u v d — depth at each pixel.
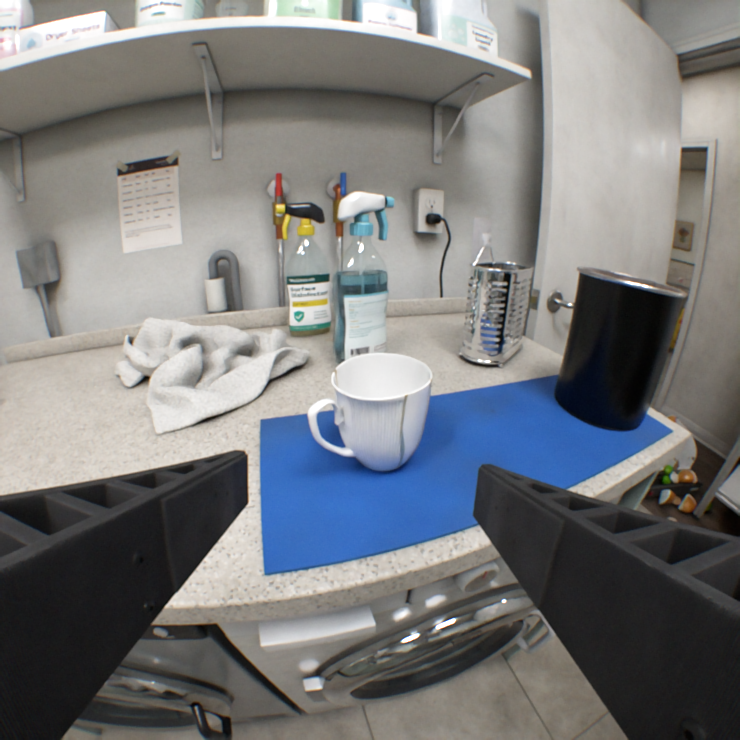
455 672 0.512
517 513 0.071
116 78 0.350
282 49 0.398
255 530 0.224
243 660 0.341
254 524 0.229
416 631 0.343
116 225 0.586
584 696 0.535
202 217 0.652
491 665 0.694
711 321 1.463
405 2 0.403
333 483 0.273
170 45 0.310
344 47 0.408
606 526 0.052
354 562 0.203
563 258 0.761
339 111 0.634
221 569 0.187
